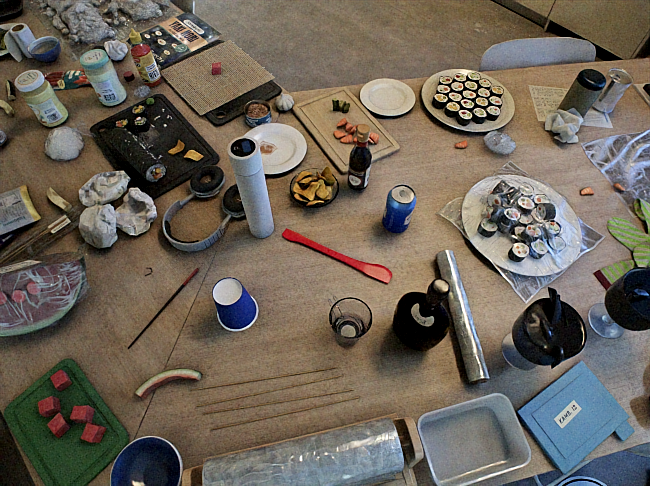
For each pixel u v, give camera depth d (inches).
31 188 41.67
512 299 35.78
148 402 31.11
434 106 47.77
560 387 31.46
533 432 29.79
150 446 28.66
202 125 46.37
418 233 39.20
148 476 28.21
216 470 22.47
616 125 47.30
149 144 44.37
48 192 40.66
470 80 49.13
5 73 51.55
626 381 32.09
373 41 104.26
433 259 37.77
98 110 47.69
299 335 34.01
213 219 39.81
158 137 44.91
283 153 43.84
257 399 31.37
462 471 28.87
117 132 42.04
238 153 29.49
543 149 45.03
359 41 104.18
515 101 49.04
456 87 48.06
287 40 104.16
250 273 36.88
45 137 45.45
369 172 39.83
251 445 29.69
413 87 50.03
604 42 97.38
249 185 31.81
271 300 35.57
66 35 55.74
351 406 31.17
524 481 54.16
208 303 35.37
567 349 27.56
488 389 31.85
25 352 32.88
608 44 96.94
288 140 44.82
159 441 28.23
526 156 44.44
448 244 38.60
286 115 47.26
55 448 28.96
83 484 27.81
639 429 30.19
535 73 51.94
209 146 44.24
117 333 33.88
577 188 42.25
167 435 29.92
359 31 106.49
